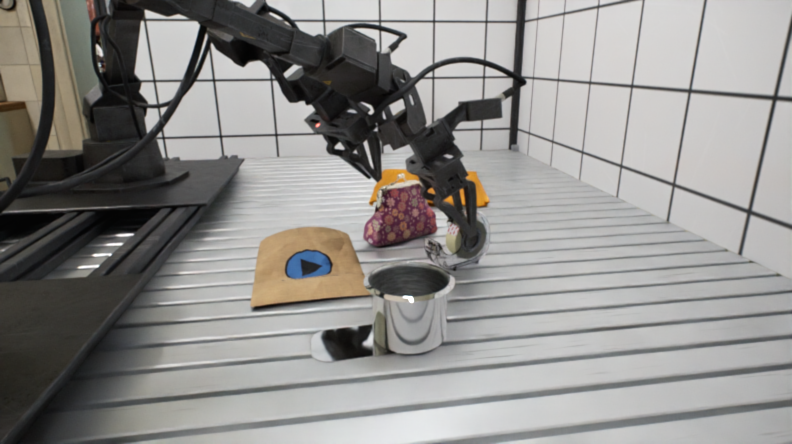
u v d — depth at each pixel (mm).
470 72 1411
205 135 1352
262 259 641
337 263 641
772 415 375
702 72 732
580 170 1108
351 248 675
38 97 2075
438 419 373
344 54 480
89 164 866
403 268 504
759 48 633
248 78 1324
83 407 394
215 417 376
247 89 1332
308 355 460
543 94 1279
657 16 825
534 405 387
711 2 708
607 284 595
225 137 1362
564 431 368
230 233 779
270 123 1369
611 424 373
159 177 919
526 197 973
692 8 745
